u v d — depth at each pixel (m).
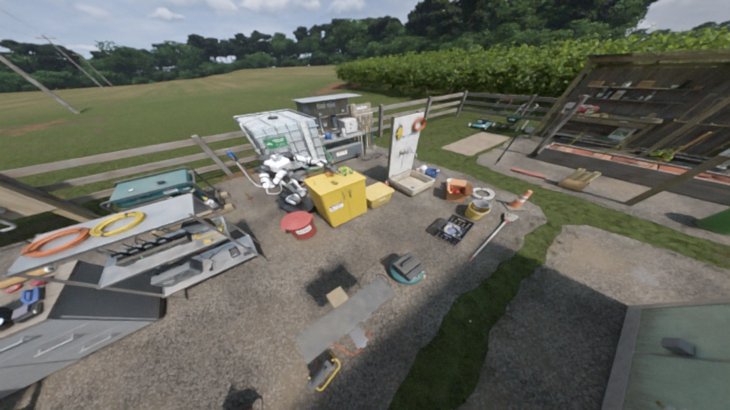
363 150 5.023
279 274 2.063
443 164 4.173
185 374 1.404
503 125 6.531
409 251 2.259
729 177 2.824
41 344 1.175
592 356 1.411
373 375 1.365
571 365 1.374
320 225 2.684
